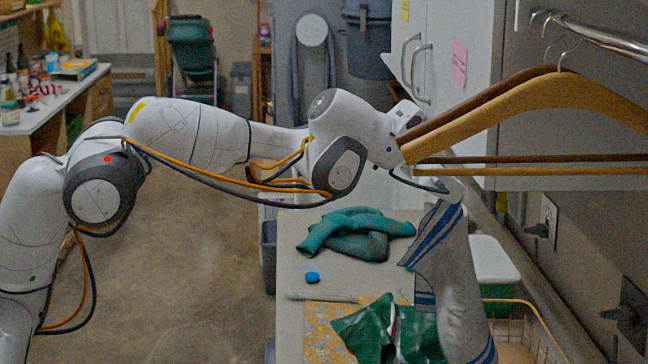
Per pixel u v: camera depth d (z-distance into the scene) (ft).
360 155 2.798
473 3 2.845
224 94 17.736
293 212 5.482
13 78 10.123
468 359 3.136
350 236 4.995
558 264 3.919
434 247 3.335
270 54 17.502
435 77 3.581
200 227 10.465
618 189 2.723
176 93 17.818
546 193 4.080
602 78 2.618
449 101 3.288
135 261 9.441
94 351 7.441
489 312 3.907
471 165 2.920
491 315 3.913
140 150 2.409
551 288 3.840
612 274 3.271
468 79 2.943
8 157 8.212
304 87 8.913
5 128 8.183
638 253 3.025
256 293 8.538
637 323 3.020
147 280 8.921
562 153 2.696
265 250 8.296
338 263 4.637
